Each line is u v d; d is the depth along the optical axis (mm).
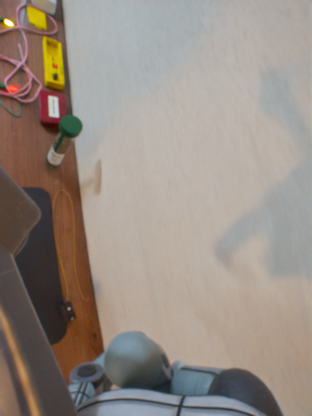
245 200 176
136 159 307
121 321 370
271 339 160
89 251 478
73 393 74
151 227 285
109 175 379
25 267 395
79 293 446
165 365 75
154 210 278
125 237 342
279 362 155
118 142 348
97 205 427
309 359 139
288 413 152
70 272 447
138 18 289
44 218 440
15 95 460
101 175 406
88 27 447
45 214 444
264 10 153
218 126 194
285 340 151
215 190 201
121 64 333
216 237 202
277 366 156
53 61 524
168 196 255
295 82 139
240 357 182
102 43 390
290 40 140
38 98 498
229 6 175
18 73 482
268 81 153
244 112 172
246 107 170
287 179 148
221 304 199
